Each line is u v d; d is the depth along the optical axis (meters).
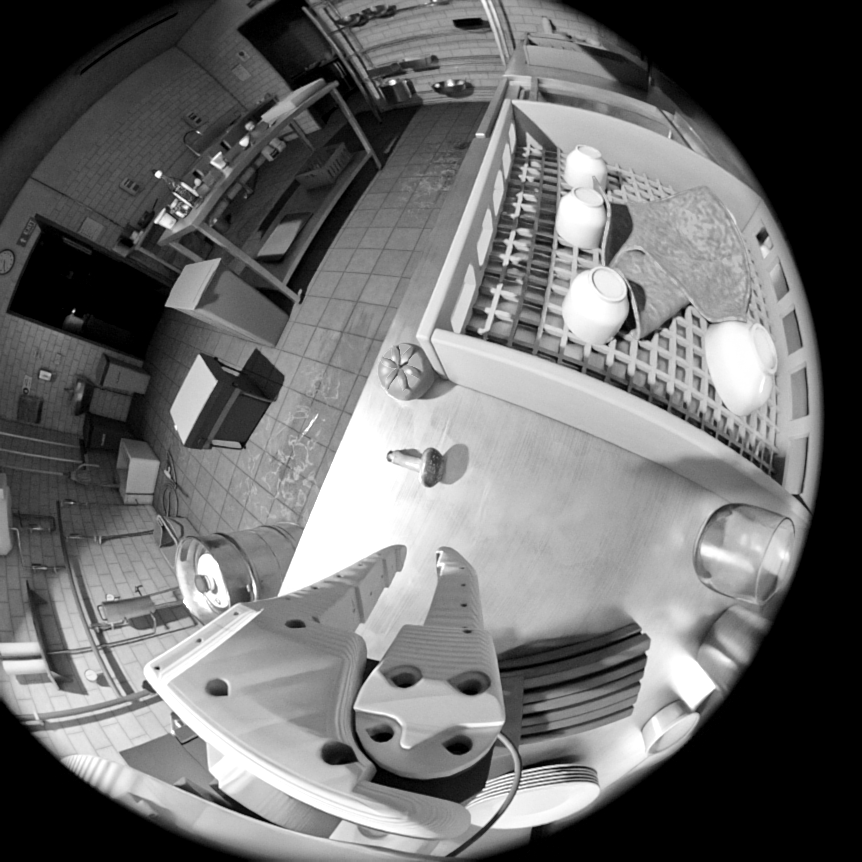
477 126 1.346
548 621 0.178
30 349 1.433
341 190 1.457
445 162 1.398
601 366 0.204
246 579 0.832
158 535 1.611
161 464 2.130
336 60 1.840
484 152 0.302
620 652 0.107
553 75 0.239
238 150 0.987
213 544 0.853
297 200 1.639
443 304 0.187
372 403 0.307
